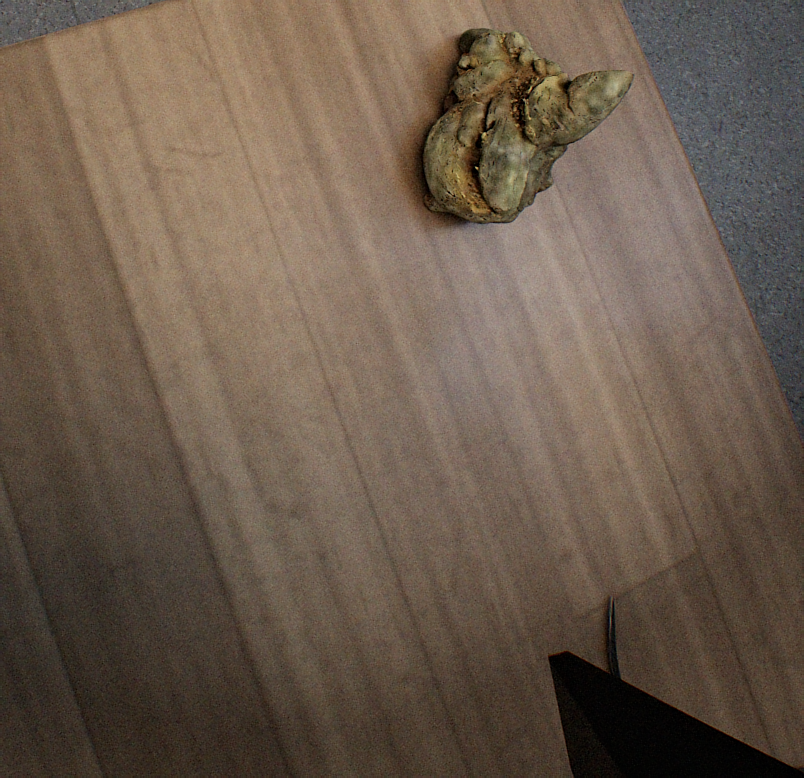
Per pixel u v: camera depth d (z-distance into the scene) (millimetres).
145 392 230
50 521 218
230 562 223
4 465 219
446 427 242
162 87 251
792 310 1240
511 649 229
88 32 251
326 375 239
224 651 217
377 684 221
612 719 56
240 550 224
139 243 239
